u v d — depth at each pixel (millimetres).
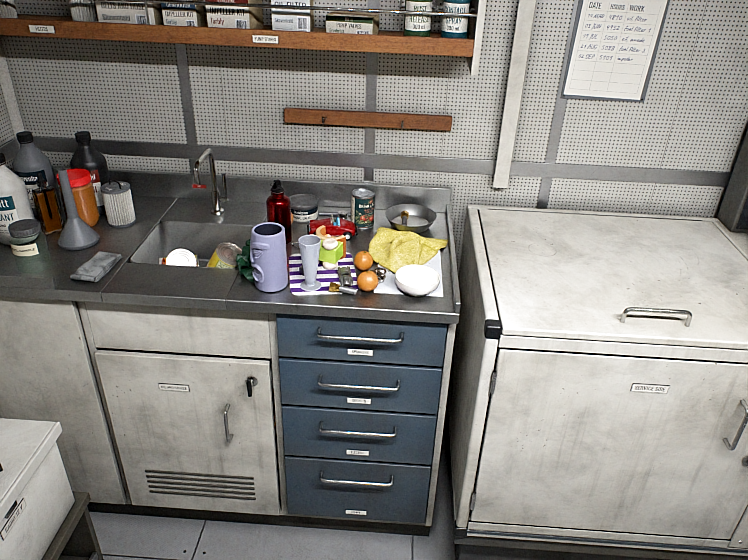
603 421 1454
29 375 1655
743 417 1423
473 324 1574
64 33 1521
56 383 1664
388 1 1635
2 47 1756
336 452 1731
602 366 1372
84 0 1544
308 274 1490
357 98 1771
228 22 1544
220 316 1539
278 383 1640
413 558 1903
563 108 1748
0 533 1354
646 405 1422
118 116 1841
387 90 1754
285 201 1653
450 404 2038
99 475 1843
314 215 1832
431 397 1607
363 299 1486
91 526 1759
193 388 1641
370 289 1497
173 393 1654
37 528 1501
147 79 1779
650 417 1439
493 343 1359
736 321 1385
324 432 1643
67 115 1849
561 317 1376
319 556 1898
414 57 1704
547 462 1534
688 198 1865
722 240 1729
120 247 1666
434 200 1900
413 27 1483
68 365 1628
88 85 1798
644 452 1497
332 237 1602
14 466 1419
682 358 1350
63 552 1813
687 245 1696
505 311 1389
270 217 1669
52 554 1546
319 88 1763
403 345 1526
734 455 1484
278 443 1755
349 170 1884
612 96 1721
